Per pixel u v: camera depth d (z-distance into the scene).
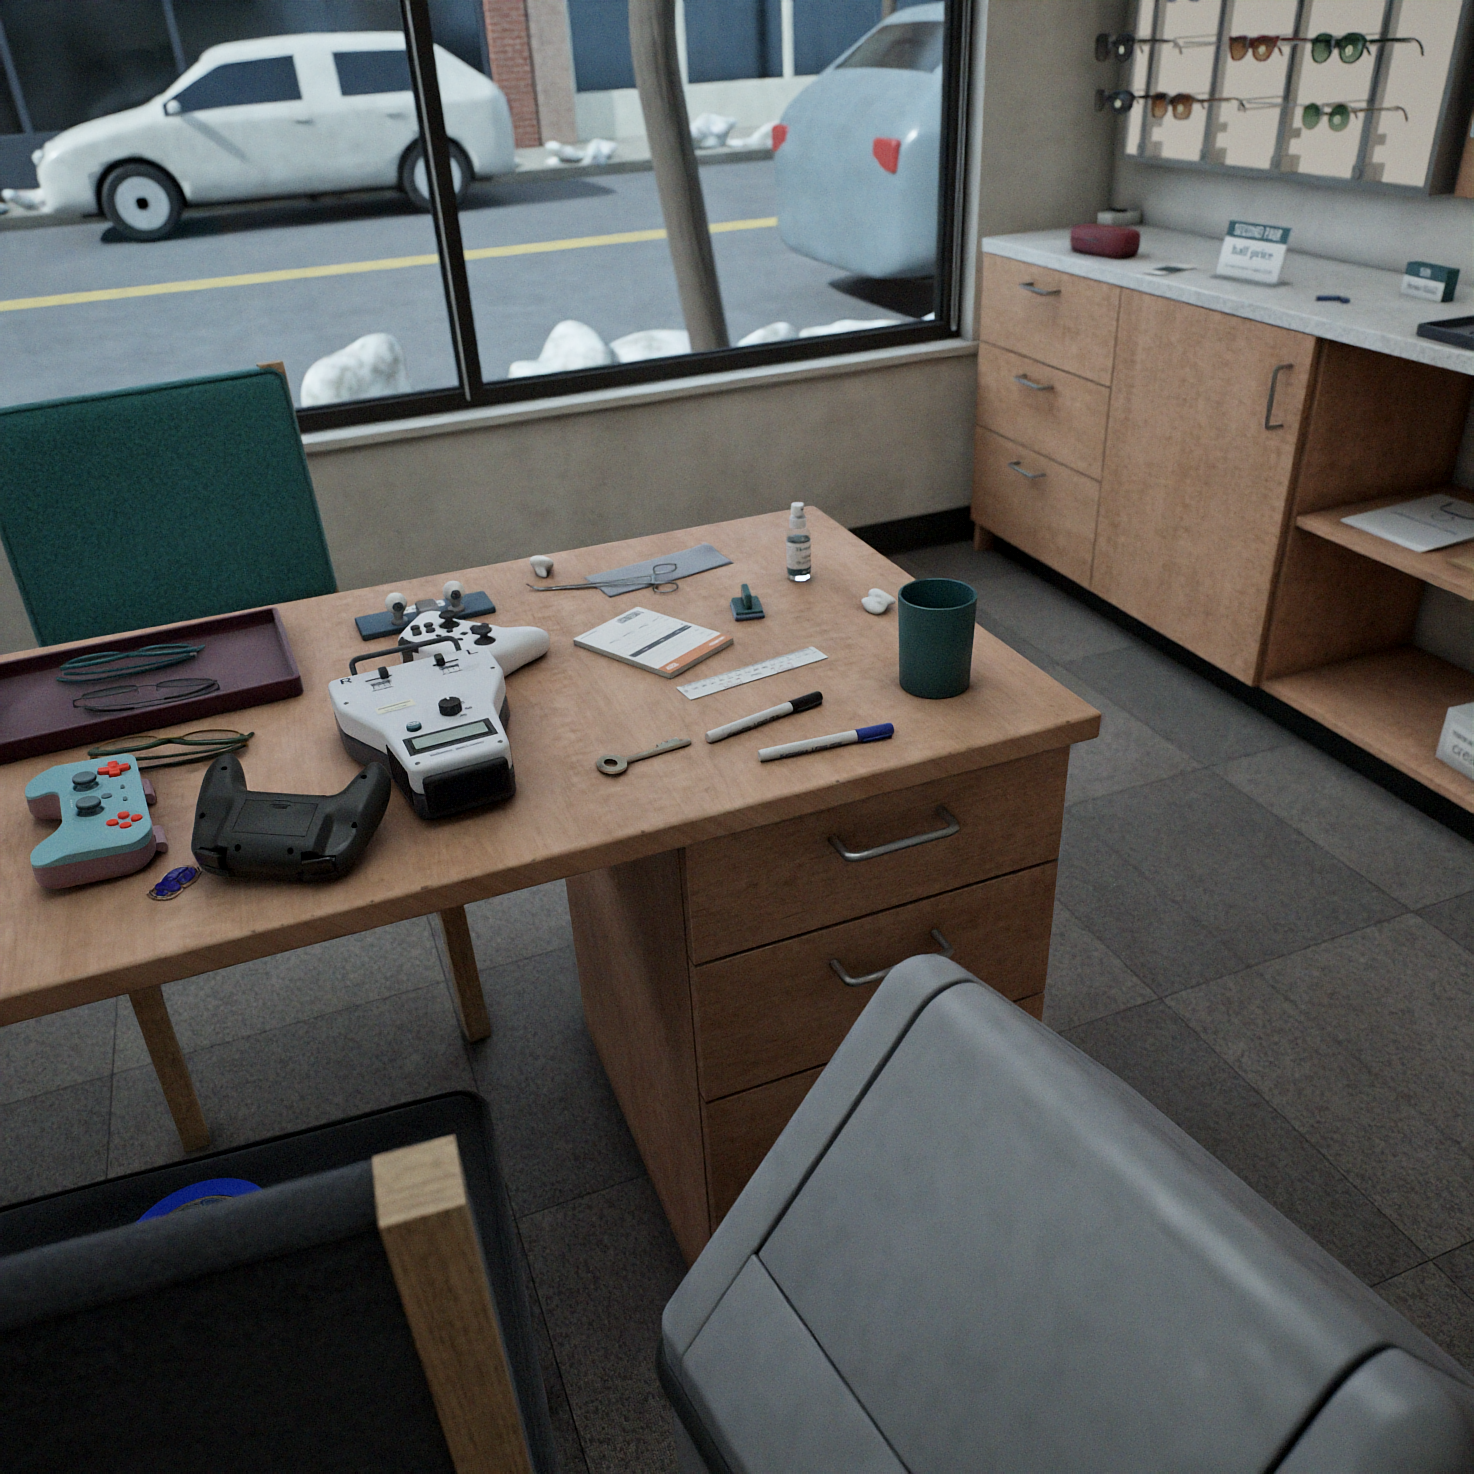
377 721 1.085
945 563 3.393
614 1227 1.578
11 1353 0.475
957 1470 0.582
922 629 1.151
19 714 1.238
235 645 1.355
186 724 1.215
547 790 1.079
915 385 3.258
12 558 1.720
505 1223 1.024
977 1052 0.656
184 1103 1.685
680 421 3.064
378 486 2.867
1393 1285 1.455
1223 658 2.580
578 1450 1.334
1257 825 2.265
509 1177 1.654
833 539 1.556
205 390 1.763
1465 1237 1.506
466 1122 1.110
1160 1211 0.562
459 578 1.505
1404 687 2.461
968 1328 0.603
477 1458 0.617
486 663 1.173
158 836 1.023
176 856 1.018
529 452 2.961
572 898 1.735
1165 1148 0.596
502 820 1.041
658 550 1.553
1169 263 2.653
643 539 1.588
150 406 1.736
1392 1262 1.482
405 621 1.378
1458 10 2.170
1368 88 2.369
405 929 2.123
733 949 1.141
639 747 1.135
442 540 2.980
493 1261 0.986
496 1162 1.080
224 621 1.382
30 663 1.317
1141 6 2.873
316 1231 0.499
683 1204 1.451
